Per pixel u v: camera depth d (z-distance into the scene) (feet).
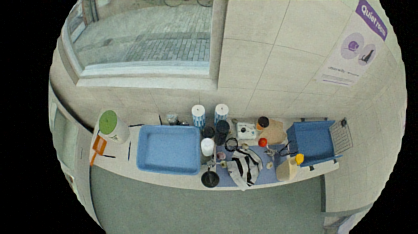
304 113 3.515
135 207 3.772
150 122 3.154
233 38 1.730
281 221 4.187
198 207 4.375
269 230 3.947
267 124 3.079
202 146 2.458
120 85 2.425
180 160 2.794
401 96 1.423
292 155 2.989
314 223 3.934
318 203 4.573
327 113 3.622
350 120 4.165
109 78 2.478
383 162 1.897
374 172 2.213
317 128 3.480
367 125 3.209
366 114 3.323
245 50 1.893
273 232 3.877
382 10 0.637
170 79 2.644
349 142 4.034
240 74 2.291
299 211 4.423
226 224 4.077
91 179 3.664
